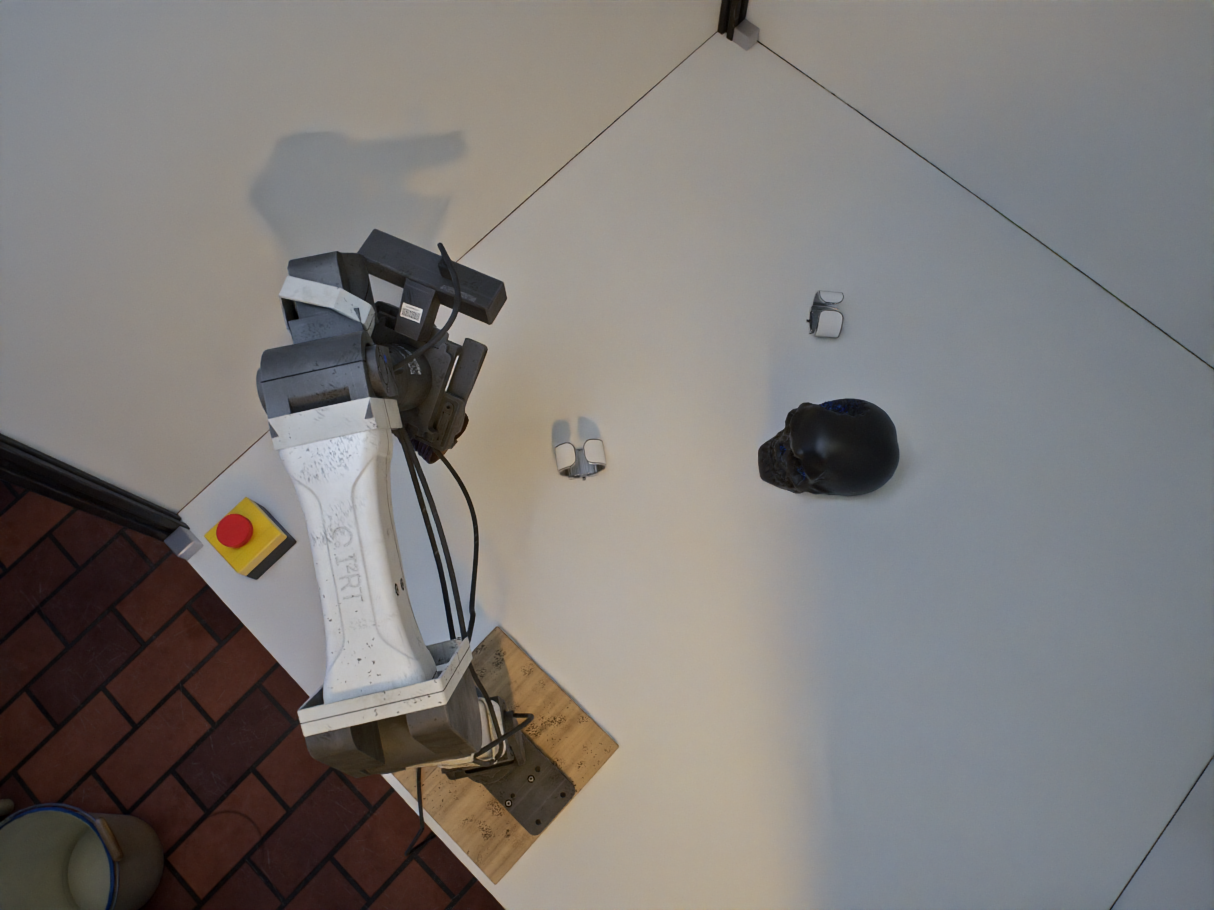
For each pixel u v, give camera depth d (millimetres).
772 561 1018
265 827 1751
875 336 1109
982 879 907
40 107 570
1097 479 1046
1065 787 935
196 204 736
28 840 1603
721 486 1047
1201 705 961
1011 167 1093
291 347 533
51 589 1909
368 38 756
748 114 1220
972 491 1043
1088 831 921
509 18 886
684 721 962
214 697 1833
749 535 1028
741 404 1081
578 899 906
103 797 1770
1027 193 1105
